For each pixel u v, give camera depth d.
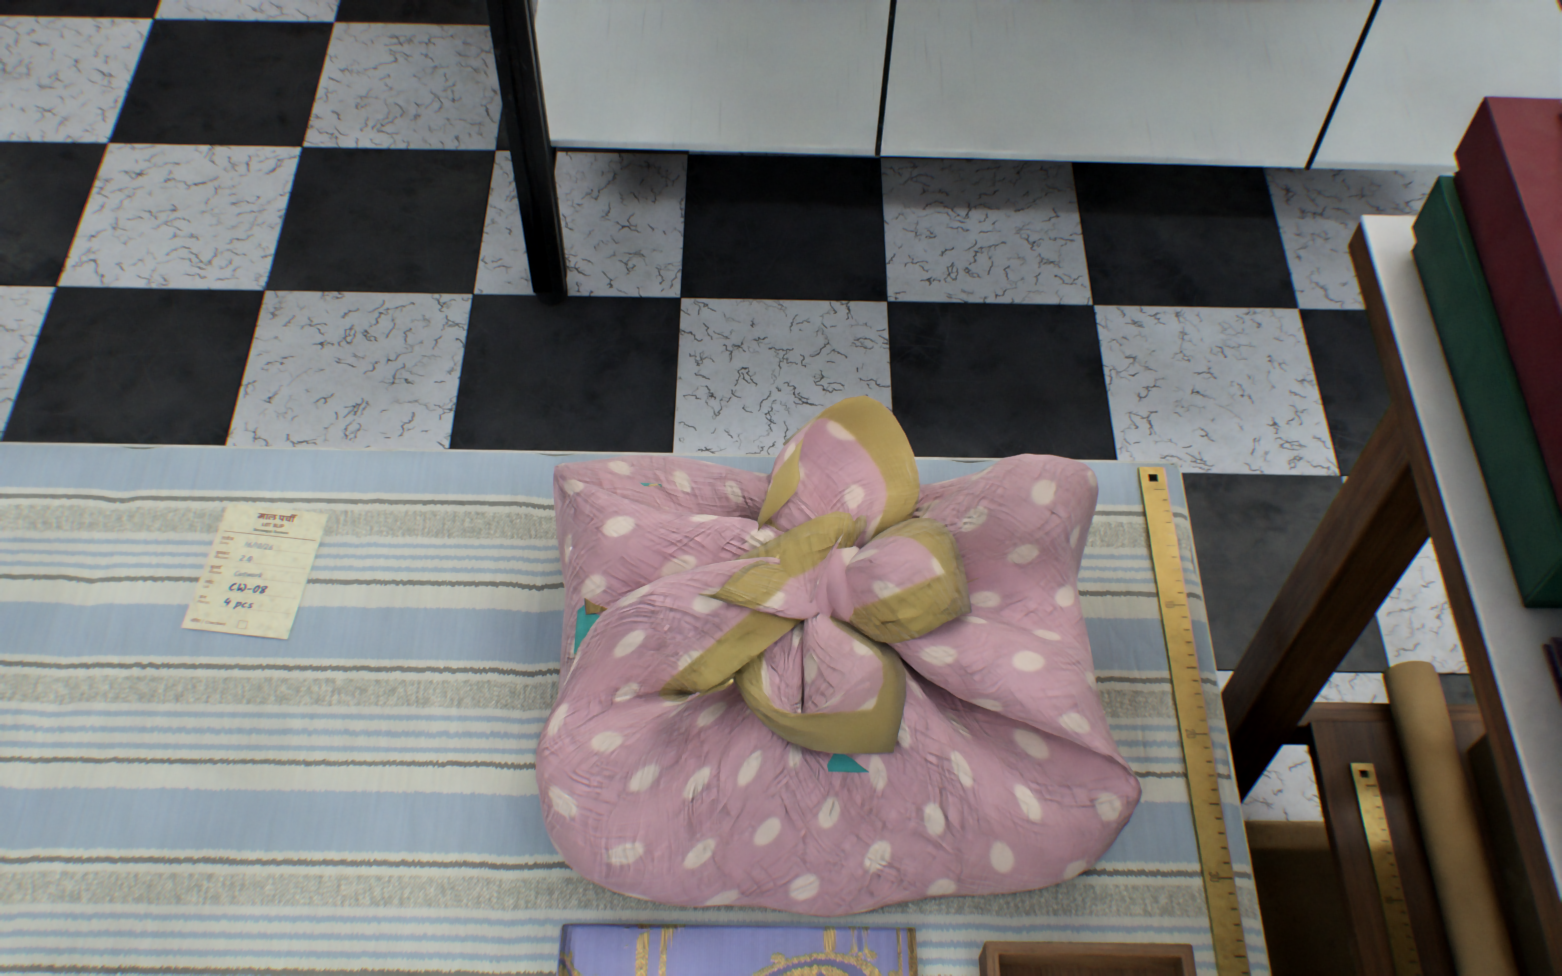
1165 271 1.879
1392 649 1.583
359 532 1.104
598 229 1.900
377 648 1.047
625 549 0.950
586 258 1.872
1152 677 1.045
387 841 0.968
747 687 0.886
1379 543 1.060
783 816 0.904
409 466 1.133
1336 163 1.665
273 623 1.054
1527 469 0.765
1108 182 1.965
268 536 1.094
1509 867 1.227
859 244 1.894
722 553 0.950
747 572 0.889
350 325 1.804
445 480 1.127
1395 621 1.602
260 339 1.789
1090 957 0.910
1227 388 1.776
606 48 1.745
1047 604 0.961
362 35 2.099
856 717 0.873
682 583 0.886
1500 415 0.793
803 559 0.909
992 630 0.907
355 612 1.062
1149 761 1.014
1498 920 1.182
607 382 1.763
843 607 0.899
